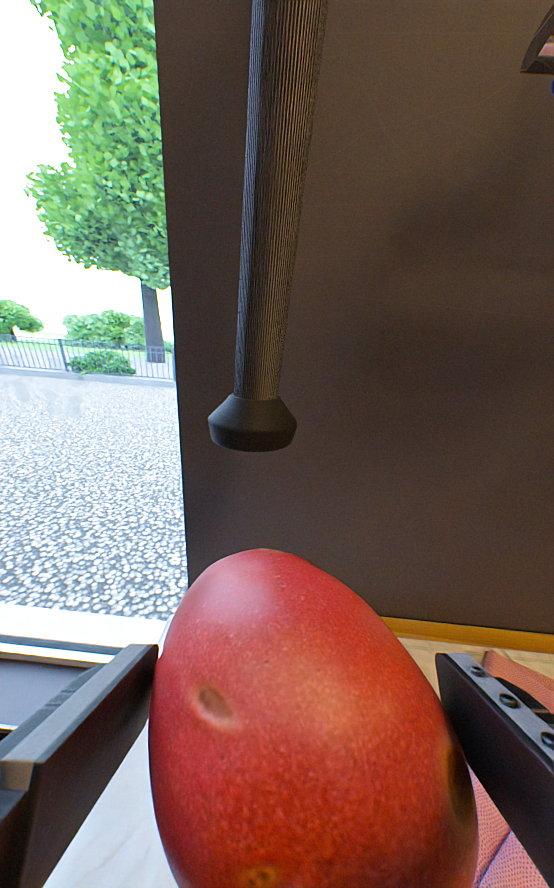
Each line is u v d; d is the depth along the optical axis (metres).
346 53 0.150
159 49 0.154
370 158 0.170
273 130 0.108
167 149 0.174
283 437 0.168
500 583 0.348
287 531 0.329
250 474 0.292
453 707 0.064
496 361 0.221
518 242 0.184
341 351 0.226
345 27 0.146
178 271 0.206
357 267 0.197
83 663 0.891
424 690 0.060
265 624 0.064
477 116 0.158
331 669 0.056
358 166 0.172
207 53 0.154
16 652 0.889
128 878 0.189
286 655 0.058
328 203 0.181
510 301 0.201
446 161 0.168
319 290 0.206
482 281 0.196
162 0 0.146
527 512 0.292
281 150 0.111
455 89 0.154
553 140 0.161
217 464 0.289
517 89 0.153
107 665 0.064
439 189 0.174
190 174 0.179
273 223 0.122
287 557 0.089
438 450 0.264
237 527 0.332
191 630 0.067
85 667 0.906
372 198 0.179
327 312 0.213
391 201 0.179
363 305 0.209
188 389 0.251
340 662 0.058
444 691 0.068
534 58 0.102
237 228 0.191
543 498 0.282
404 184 0.174
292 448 0.273
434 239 0.187
